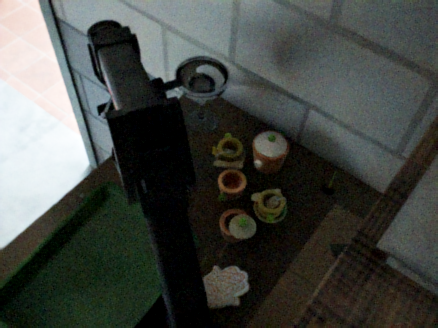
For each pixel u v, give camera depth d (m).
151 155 0.567
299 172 1.008
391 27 0.747
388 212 0.280
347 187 0.991
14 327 0.793
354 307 0.247
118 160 0.539
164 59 1.210
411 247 0.249
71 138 2.175
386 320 0.243
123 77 0.607
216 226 0.927
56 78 2.391
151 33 1.170
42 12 1.440
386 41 0.769
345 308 0.246
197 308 0.636
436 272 0.243
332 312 0.245
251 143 1.048
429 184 0.275
